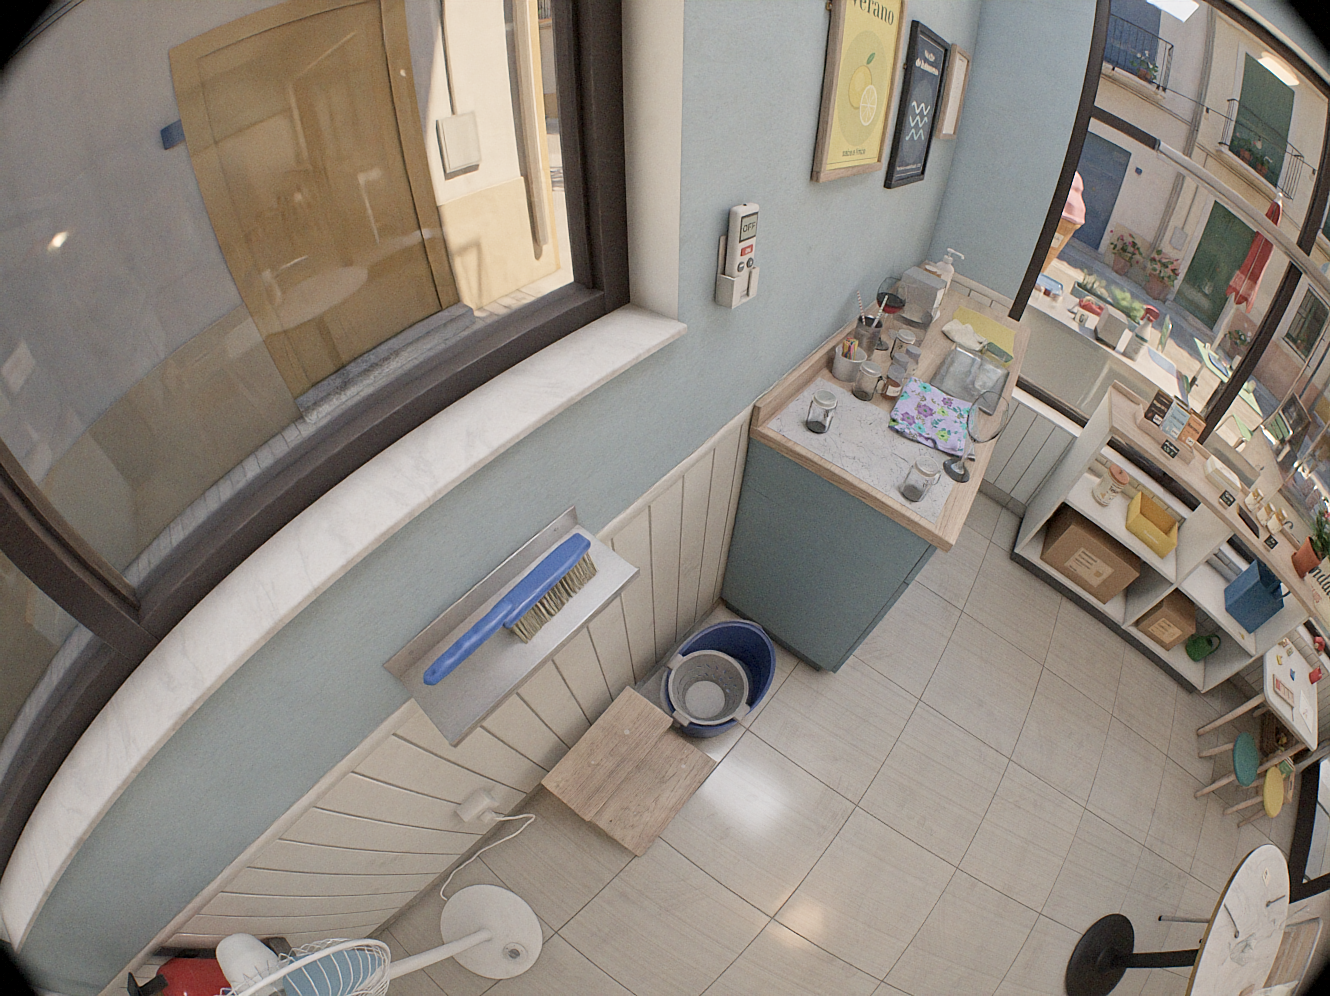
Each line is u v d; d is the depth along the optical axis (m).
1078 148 0.990
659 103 0.436
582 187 0.527
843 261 1.007
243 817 0.406
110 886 0.182
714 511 1.188
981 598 1.774
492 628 0.556
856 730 1.470
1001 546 1.938
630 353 0.604
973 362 1.165
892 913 1.063
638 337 0.628
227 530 0.377
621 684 1.367
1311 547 0.708
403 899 0.967
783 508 1.179
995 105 1.050
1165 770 1.163
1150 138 0.745
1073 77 0.770
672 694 1.288
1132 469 1.499
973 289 1.595
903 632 1.694
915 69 0.721
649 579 1.091
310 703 0.456
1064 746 1.339
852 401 1.121
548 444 0.592
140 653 0.302
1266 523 0.908
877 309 1.337
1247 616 1.033
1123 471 1.404
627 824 1.170
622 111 0.467
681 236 0.561
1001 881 1.066
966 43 0.862
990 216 1.359
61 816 0.147
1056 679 1.518
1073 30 0.632
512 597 0.588
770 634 1.673
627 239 0.613
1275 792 0.662
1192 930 0.603
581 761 1.151
